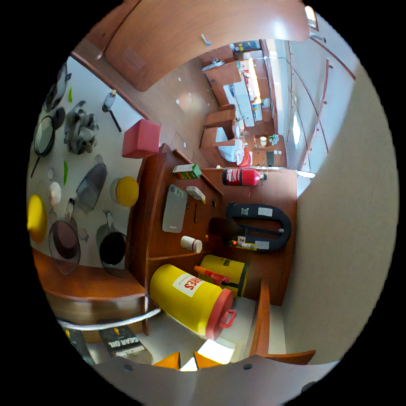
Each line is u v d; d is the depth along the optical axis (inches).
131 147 10.31
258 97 124.79
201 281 15.27
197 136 88.27
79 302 3.01
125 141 11.18
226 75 82.85
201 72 82.08
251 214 33.50
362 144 2.84
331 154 9.31
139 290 10.61
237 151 77.74
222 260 29.34
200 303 11.60
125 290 9.12
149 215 14.86
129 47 15.48
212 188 33.65
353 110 2.76
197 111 84.76
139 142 9.82
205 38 18.98
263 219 32.23
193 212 25.82
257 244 30.67
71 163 6.06
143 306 10.50
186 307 11.50
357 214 4.25
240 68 81.91
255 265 31.77
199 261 28.98
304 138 61.30
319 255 11.45
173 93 58.88
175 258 19.61
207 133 90.51
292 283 21.42
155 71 29.82
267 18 7.91
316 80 23.31
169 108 58.64
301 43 17.37
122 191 10.89
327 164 10.83
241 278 23.96
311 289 10.81
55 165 3.50
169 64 27.89
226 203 40.47
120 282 9.92
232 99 111.44
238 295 23.38
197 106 83.94
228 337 13.99
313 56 15.47
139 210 16.31
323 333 3.21
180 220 20.94
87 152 7.53
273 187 34.74
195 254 25.61
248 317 20.74
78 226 7.39
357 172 4.22
